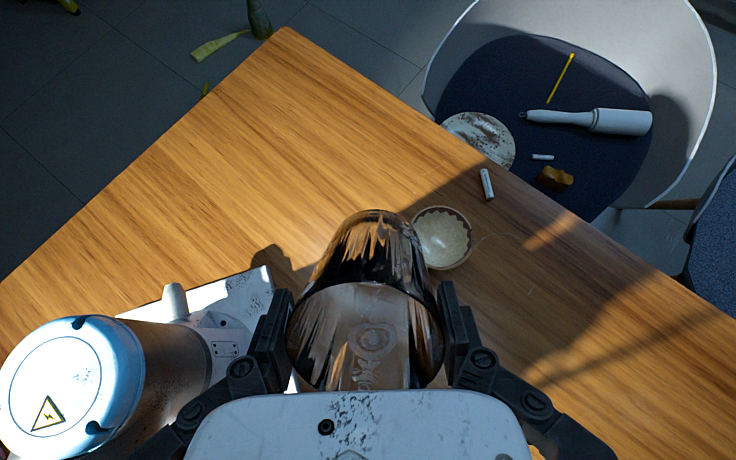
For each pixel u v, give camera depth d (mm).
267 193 519
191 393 321
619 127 751
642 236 1221
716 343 432
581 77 836
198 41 1566
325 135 543
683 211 1241
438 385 432
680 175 669
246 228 504
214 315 429
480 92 836
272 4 1611
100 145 1428
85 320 251
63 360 242
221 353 373
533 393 132
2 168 1417
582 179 760
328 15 1577
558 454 120
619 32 813
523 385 137
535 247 477
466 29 831
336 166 527
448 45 808
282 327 166
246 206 514
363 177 519
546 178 733
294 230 500
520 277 466
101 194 530
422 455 100
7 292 492
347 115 552
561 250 474
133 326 275
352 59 1499
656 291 453
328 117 552
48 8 1665
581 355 435
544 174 727
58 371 240
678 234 1217
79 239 510
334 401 116
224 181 528
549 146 786
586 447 119
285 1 1612
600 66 843
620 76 833
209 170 534
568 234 481
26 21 1646
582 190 752
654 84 807
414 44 1508
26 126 1472
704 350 431
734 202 730
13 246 1314
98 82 1523
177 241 503
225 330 400
